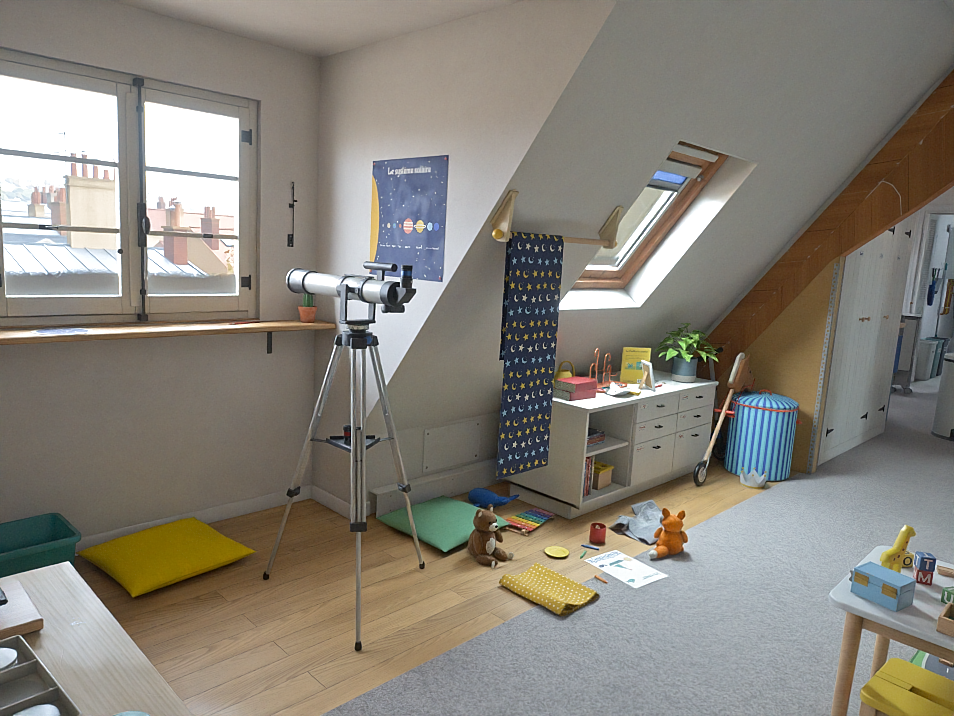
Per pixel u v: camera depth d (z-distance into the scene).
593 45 2.196
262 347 3.280
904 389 7.695
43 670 0.905
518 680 2.165
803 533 3.494
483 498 3.576
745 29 2.565
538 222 2.771
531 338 2.759
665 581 2.887
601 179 2.787
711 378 4.603
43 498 2.709
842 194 4.233
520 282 2.672
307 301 3.269
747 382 4.400
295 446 3.491
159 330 2.751
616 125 2.574
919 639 1.722
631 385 4.018
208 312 3.101
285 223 3.268
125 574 2.551
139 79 2.717
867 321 5.014
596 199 2.877
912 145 3.954
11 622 1.004
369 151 3.046
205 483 3.178
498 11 2.454
